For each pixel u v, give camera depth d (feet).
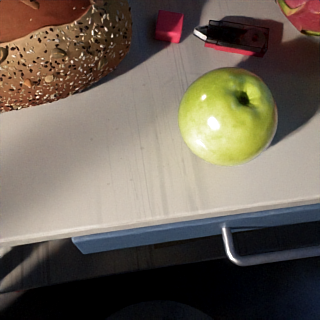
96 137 1.176
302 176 1.186
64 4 0.971
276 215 1.281
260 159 1.193
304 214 1.354
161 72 1.263
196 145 1.046
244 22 1.349
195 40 1.312
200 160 1.177
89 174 1.138
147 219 1.112
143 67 1.264
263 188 1.164
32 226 1.079
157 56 1.281
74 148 1.159
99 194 1.121
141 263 3.170
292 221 1.493
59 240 3.179
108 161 1.154
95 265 3.139
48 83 1.034
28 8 0.933
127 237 1.251
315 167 1.198
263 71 1.293
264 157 1.196
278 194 1.162
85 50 1.024
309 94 1.278
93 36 1.023
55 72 1.015
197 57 1.291
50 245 3.162
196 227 1.274
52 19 0.958
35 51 0.959
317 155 1.212
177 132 1.201
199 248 3.242
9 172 1.122
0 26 0.919
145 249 3.207
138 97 1.229
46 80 1.021
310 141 1.225
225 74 1.010
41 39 0.952
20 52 0.948
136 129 1.194
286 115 1.248
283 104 1.259
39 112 1.187
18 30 0.935
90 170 1.142
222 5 1.365
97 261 3.149
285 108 1.255
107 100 1.217
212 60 1.292
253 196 1.154
